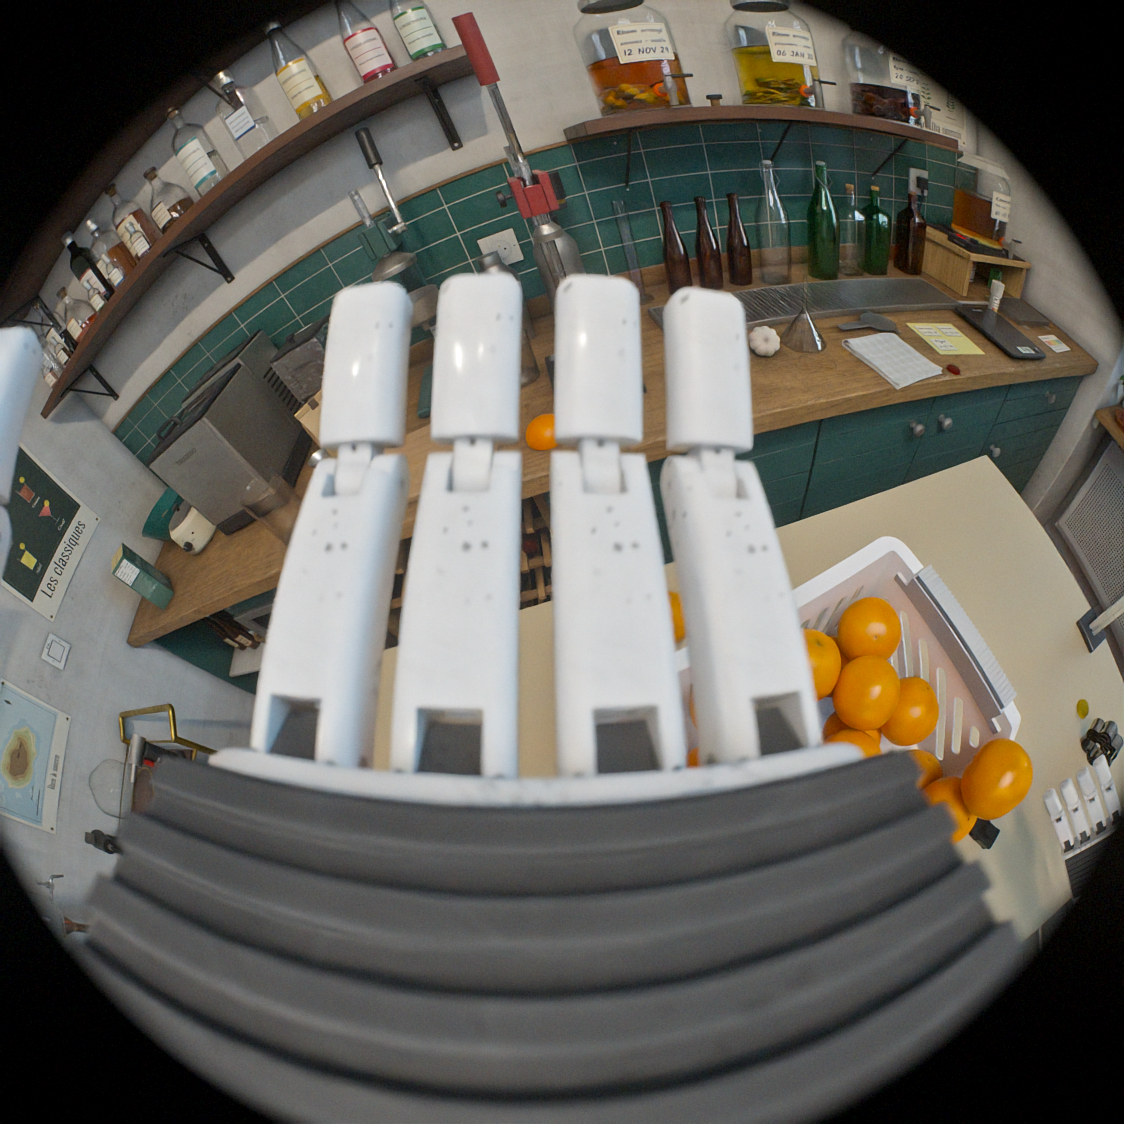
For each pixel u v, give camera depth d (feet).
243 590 2.398
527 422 2.275
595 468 0.212
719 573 0.182
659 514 2.496
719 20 0.977
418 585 0.172
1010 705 0.665
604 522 0.190
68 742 1.789
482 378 0.198
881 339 1.848
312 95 1.081
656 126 1.803
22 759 1.241
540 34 1.185
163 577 2.808
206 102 0.923
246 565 2.485
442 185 2.085
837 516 1.845
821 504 2.590
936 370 1.616
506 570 0.179
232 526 2.715
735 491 0.216
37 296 1.241
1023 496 2.767
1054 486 2.299
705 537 0.192
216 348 2.630
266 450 2.510
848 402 1.766
